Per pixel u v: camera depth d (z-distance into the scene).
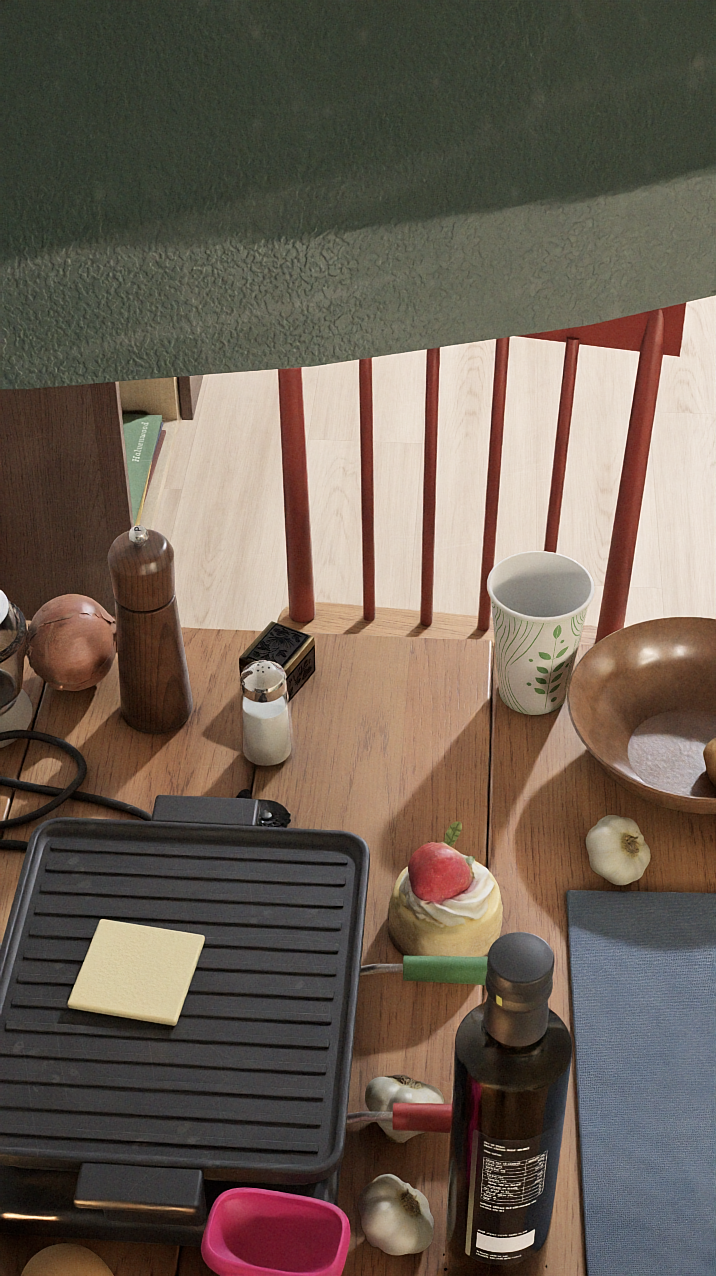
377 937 1.315
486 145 0.179
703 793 1.404
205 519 2.870
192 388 2.879
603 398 3.101
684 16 0.184
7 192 0.173
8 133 0.173
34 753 1.450
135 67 0.174
